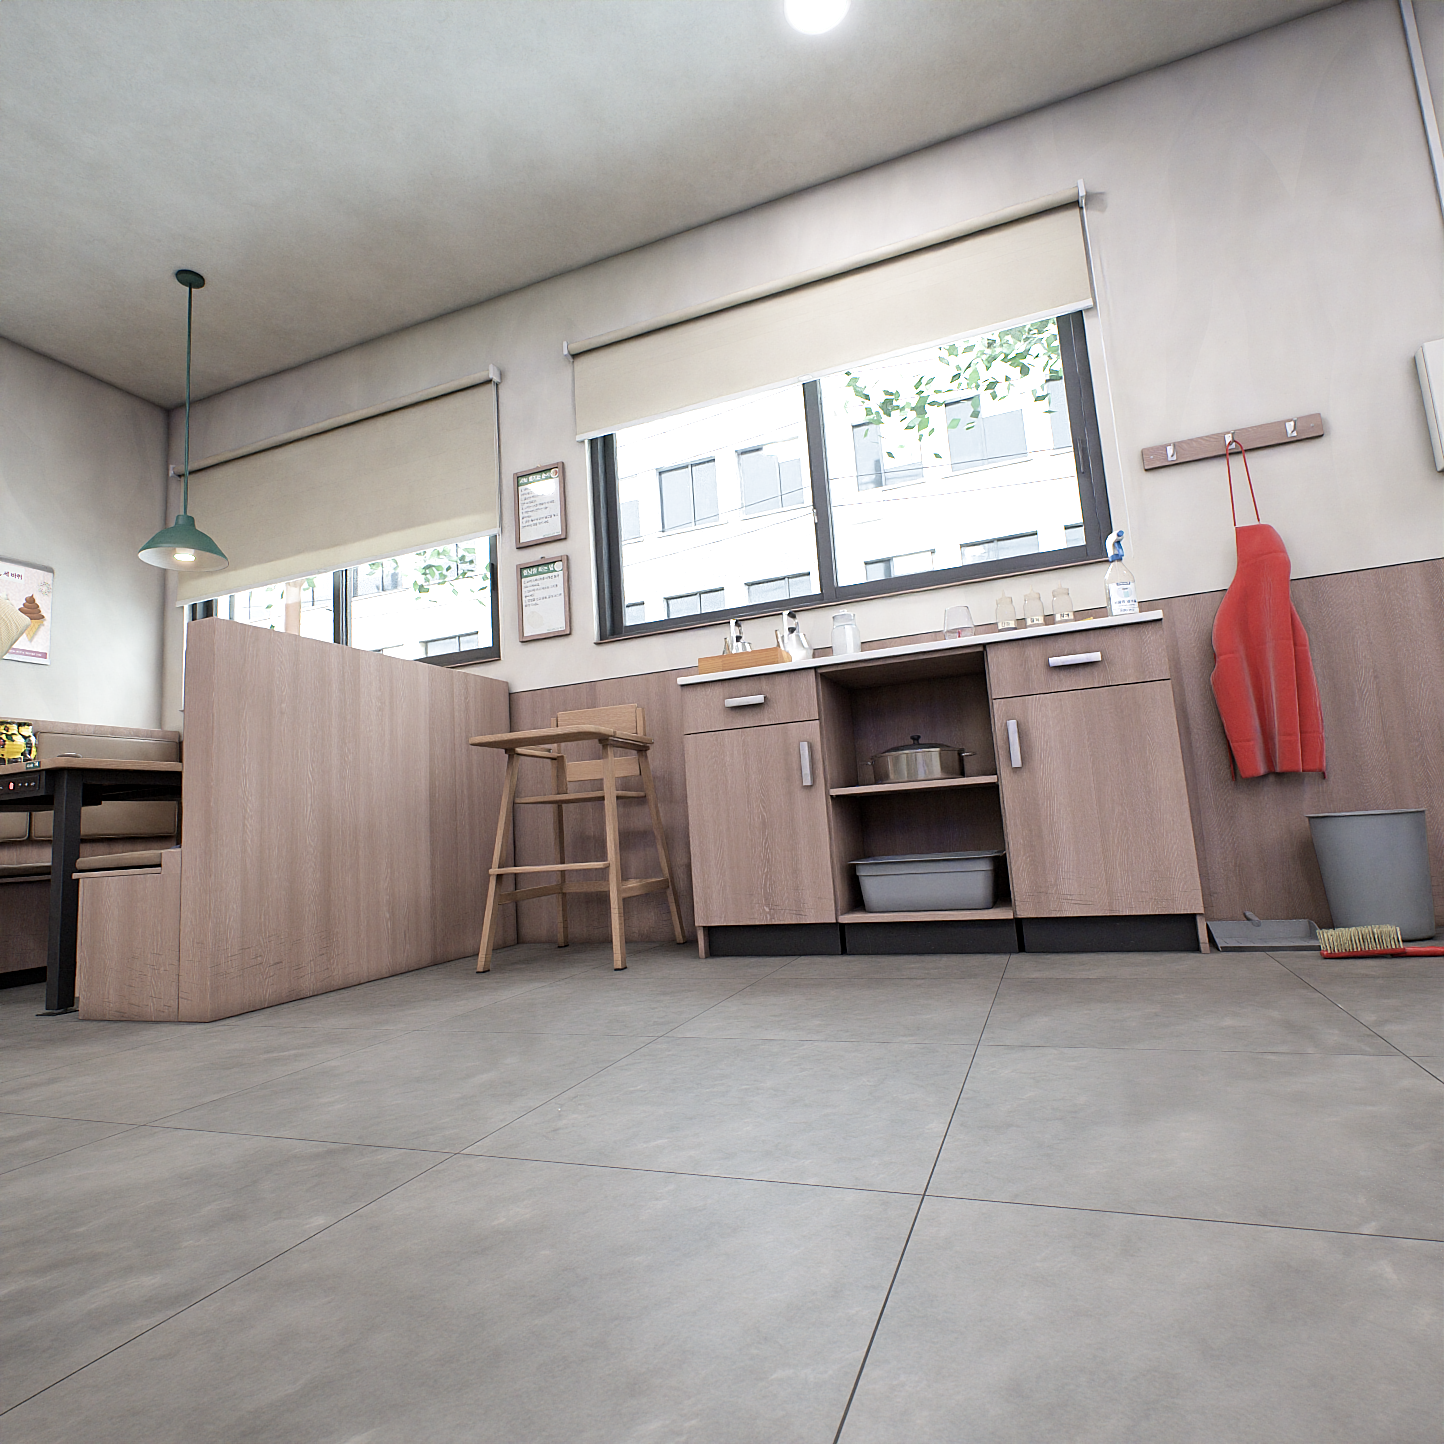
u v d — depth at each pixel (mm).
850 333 3078
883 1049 1451
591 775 3060
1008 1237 785
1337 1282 678
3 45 2454
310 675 2541
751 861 2574
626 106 2805
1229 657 2466
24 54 2485
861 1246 787
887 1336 648
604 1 2447
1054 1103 1130
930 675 2756
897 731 2868
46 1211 1002
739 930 2628
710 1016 1801
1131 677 2239
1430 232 2463
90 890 2337
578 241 3423
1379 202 2519
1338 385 2508
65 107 2666
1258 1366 585
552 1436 564
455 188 3103
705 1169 991
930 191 3041
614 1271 773
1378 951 1922
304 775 2479
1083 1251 751
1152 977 1885
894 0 2505
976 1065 1323
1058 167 2881
